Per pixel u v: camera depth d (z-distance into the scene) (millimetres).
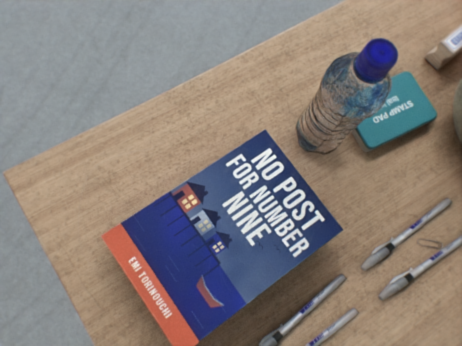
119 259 453
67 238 517
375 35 645
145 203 539
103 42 1593
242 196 486
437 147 605
